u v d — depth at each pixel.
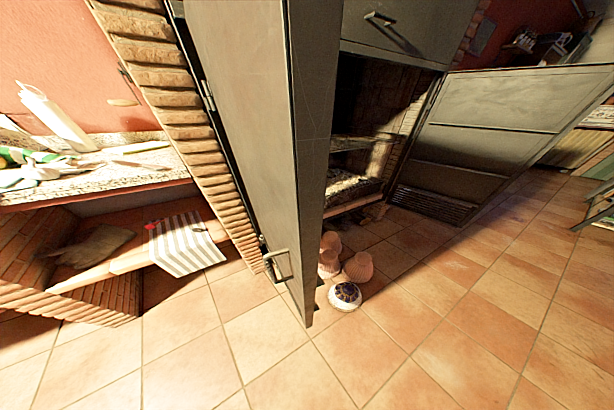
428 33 0.620
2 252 0.537
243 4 0.086
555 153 3.043
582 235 1.582
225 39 0.138
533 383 0.729
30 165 0.424
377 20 0.506
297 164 0.110
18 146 0.536
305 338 0.847
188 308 0.956
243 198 0.689
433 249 1.387
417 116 0.945
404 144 1.115
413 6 0.532
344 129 1.341
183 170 0.547
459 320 0.934
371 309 0.973
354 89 1.106
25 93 0.542
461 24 0.668
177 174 0.546
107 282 0.846
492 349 0.826
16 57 0.568
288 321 0.911
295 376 0.730
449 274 1.186
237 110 0.207
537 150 0.749
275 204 0.218
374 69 1.035
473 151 0.888
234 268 1.188
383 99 1.076
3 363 0.744
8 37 0.541
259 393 0.685
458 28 0.673
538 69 0.638
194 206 1.054
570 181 2.737
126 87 0.725
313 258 0.220
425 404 0.670
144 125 0.828
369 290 1.072
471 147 0.885
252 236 0.874
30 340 0.816
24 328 0.857
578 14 2.232
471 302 1.021
